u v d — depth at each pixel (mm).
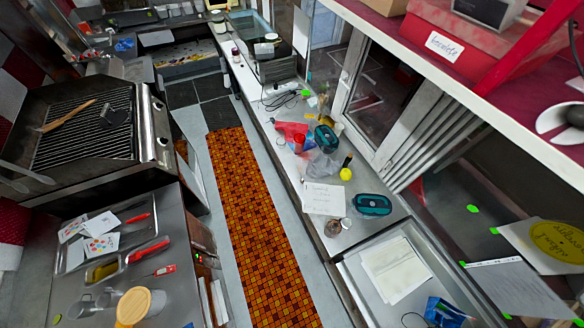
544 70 471
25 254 1066
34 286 985
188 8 2684
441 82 457
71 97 1372
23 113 1146
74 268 1017
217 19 2418
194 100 2953
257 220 1971
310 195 1298
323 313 1568
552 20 287
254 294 1630
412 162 1065
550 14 286
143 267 1043
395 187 1263
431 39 485
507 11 338
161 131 1440
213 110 2838
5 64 1357
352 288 994
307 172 1374
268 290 1647
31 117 1188
